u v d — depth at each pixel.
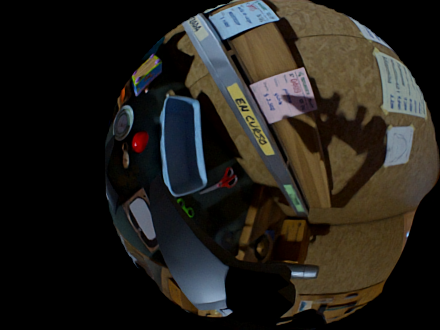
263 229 0.741
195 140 0.404
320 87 0.350
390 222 0.811
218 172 0.559
